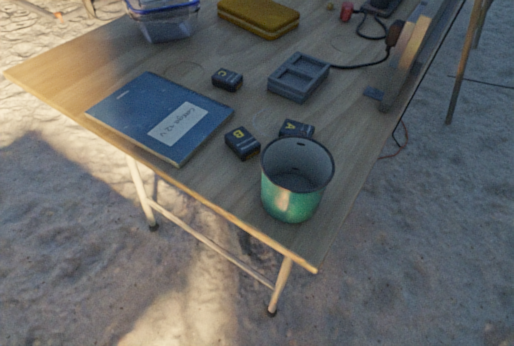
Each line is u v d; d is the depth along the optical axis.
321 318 1.004
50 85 0.559
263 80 0.591
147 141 0.462
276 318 0.997
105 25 0.710
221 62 0.627
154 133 0.474
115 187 1.310
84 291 1.034
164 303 1.018
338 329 0.985
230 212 0.401
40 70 0.588
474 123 1.656
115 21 0.724
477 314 1.028
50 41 2.051
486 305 1.048
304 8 0.804
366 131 0.508
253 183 0.432
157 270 1.088
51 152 1.425
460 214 1.280
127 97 0.527
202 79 0.587
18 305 0.999
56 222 1.195
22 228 1.174
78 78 0.576
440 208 1.296
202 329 0.972
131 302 1.017
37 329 0.957
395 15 0.795
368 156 0.472
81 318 0.981
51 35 2.102
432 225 1.242
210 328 0.975
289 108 0.540
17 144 1.450
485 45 2.212
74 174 1.348
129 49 0.647
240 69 0.613
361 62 0.644
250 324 0.986
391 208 1.288
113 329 0.964
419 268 1.124
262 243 1.167
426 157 1.483
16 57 1.917
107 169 1.372
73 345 0.932
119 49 0.646
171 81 0.579
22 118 1.565
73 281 1.054
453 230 1.231
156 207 1.016
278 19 0.688
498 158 1.495
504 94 1.836
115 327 0.968
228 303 1.025
